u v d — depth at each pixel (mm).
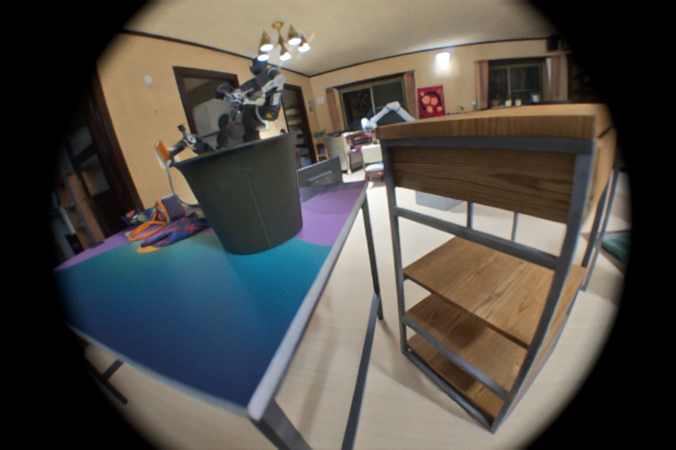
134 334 316
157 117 1934
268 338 284
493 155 415
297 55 3711
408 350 1026
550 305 374
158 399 921
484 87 4380
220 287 414
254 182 447
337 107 5602
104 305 409
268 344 275
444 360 874
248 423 810
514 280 663
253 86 987
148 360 265
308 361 1071
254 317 325
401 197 2999
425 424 712
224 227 484
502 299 610
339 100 5553
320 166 3047
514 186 399
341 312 1348
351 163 4742
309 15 2351
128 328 332
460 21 2993
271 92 1069
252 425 801
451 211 2325
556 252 1373
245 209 462
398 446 662
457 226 537
